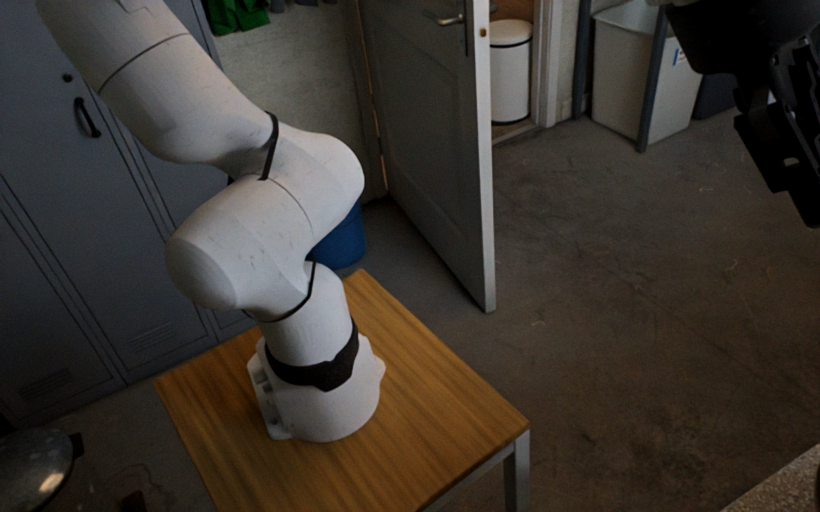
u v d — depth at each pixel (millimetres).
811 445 1735
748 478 1679
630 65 2778
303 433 859
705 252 2332
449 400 891
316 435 856
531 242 2474
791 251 2294
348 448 850
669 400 1871
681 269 2277
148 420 2012
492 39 2957
